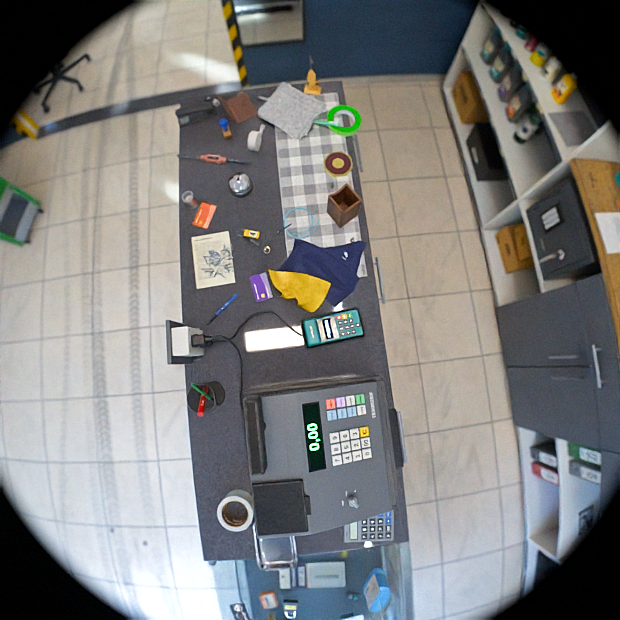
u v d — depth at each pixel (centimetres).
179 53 224.7
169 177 205.7
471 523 169.3
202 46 225.4
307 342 90.2
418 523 170.0
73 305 191.9
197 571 165.8
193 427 91.7
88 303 192.0
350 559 120.9
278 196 103.3
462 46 169.2
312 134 107.0
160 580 164.5
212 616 160.8
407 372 184.1
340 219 95.7
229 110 107.1
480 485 172.9
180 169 105.4
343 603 117.6
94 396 182.6
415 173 204.8
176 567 166.1
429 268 194.1
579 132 119.3
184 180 104.6
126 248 197.7
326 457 72.9
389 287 192.3
